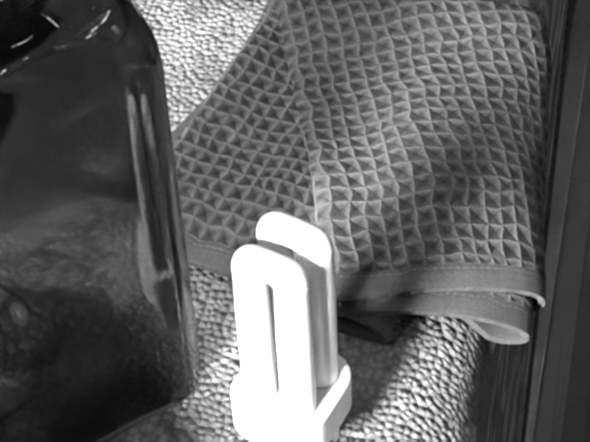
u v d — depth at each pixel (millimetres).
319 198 592
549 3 740
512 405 971
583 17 2075
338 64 647
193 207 615
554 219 1837
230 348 580
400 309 572
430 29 653
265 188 614
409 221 587
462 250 584
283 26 658
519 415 1181
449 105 623
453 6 659
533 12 668
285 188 612
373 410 559
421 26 654
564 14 974
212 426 557
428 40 650
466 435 569
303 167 618
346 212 588
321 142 611
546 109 648
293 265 468
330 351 508
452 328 587
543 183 628
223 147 635
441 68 640
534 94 644
